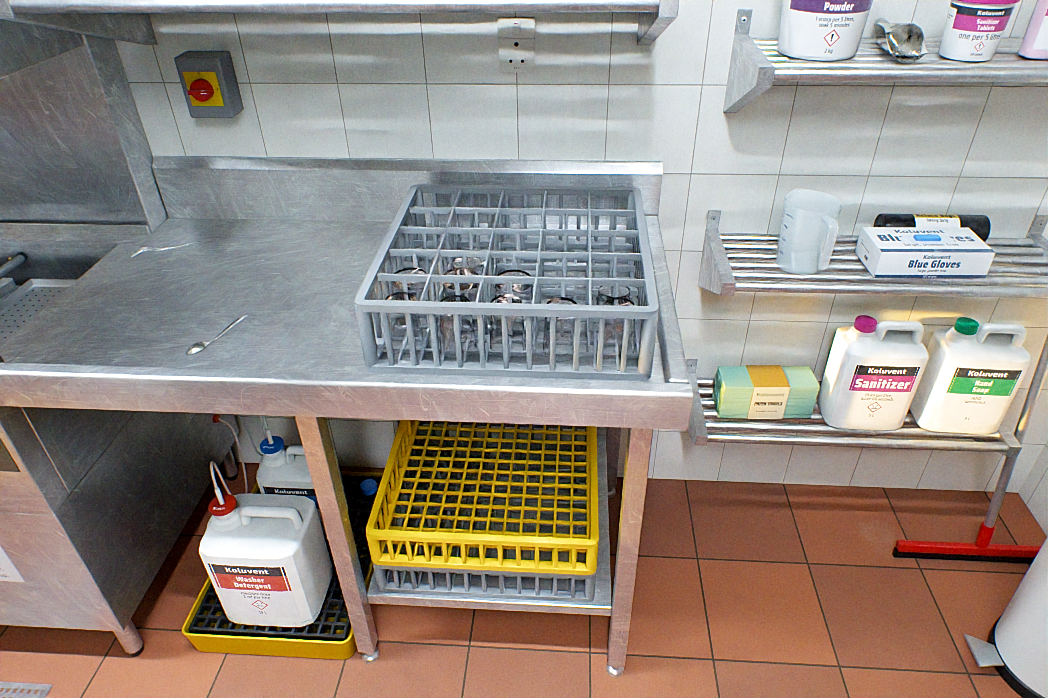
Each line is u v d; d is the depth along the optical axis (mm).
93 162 1617
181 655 1763
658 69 1515
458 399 1173
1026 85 1484
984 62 1274
